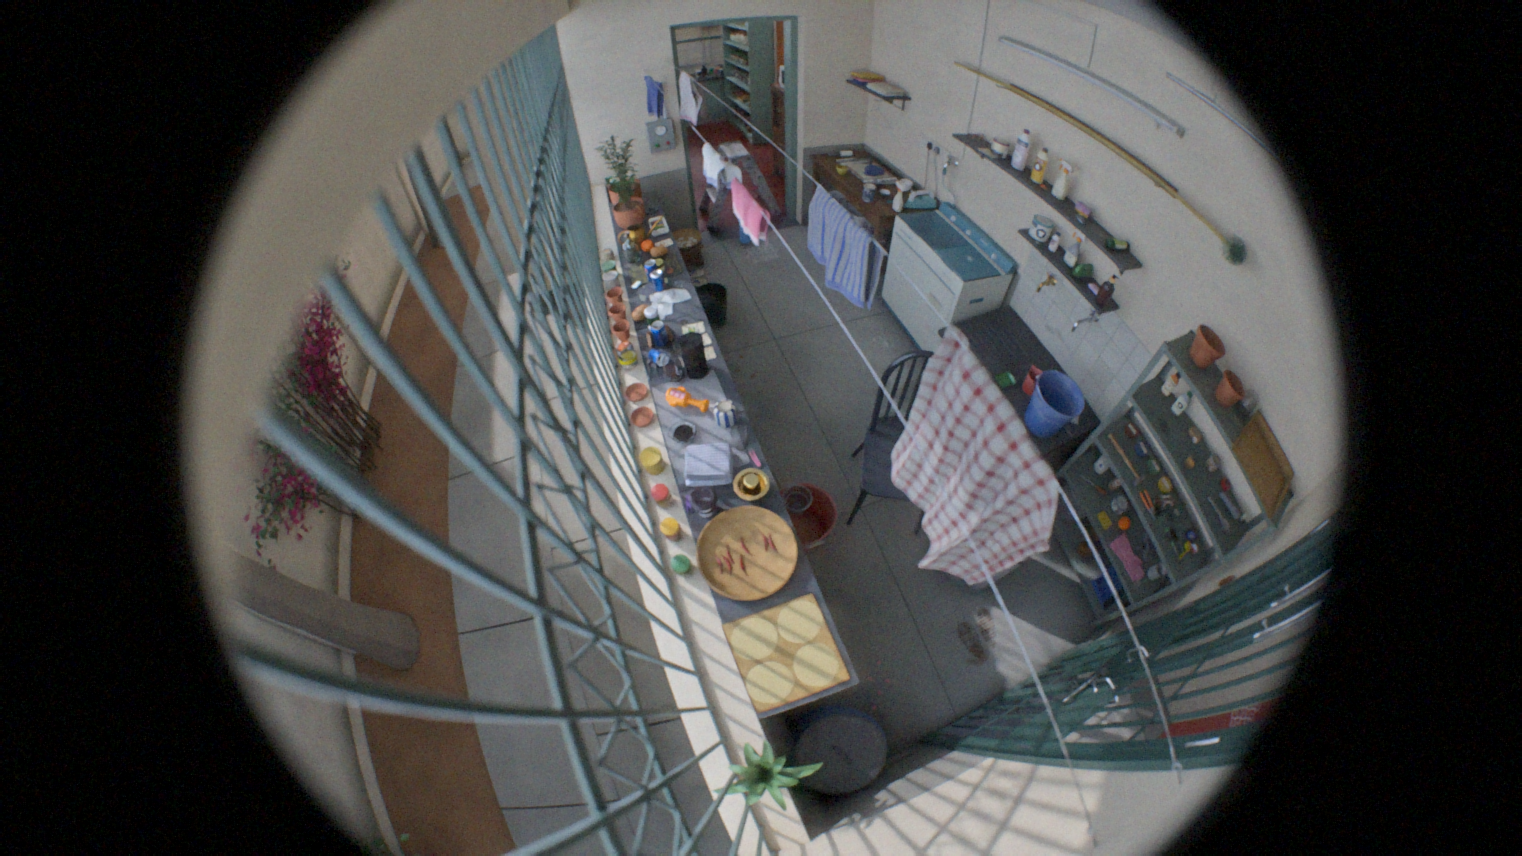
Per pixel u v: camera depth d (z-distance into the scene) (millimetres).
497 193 2871
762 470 1793
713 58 5534
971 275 2506
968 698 2008
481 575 312
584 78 2402
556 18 878
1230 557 1116
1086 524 2378
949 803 940
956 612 2285
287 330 56
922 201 2977
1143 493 1727
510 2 281
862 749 1449
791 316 3515
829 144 3548
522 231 752
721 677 1375
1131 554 1894
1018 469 773
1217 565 1192
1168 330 1563
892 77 2767
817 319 3492
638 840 332
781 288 3700
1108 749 649
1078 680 1363
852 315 3513
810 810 1413
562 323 980
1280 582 676
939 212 2918
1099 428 1878
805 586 1543
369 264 3608
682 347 1879
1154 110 1053
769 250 4001
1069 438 2169
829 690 1340
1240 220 918
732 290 3702
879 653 2196
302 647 1609
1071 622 2165
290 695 1265
